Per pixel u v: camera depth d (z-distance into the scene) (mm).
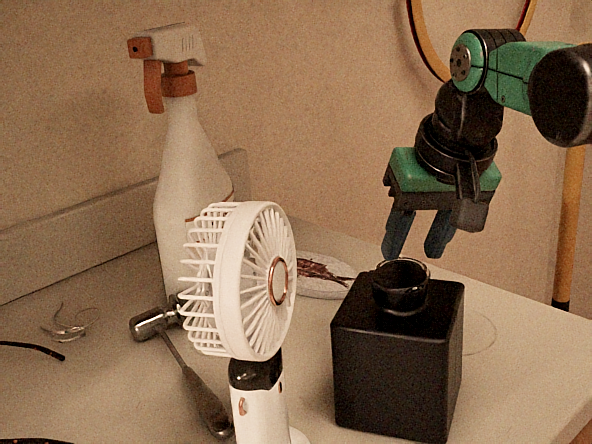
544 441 491
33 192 739
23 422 550
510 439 495
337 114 1050
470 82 438
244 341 380
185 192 632
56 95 730
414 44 1141
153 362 612
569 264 1030
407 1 1050
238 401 429
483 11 1261
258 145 951
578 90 339
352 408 504
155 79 587
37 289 749
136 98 799
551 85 357
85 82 750
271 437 445
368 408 499
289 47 947
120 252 812
